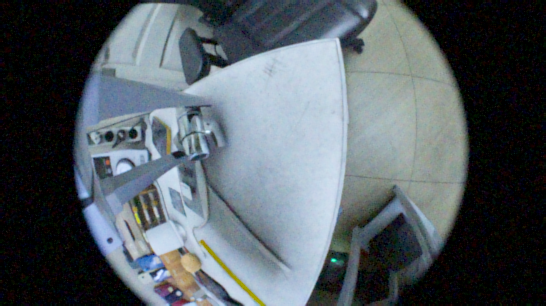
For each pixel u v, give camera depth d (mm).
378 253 437
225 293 211
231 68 118
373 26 491
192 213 201
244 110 114
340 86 74
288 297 118
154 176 93
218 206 152
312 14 280
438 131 397
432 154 435
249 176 119
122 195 63
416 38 339
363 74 615
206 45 631
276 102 98
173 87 484
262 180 113
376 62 555
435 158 422
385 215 515
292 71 89
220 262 177
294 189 99
